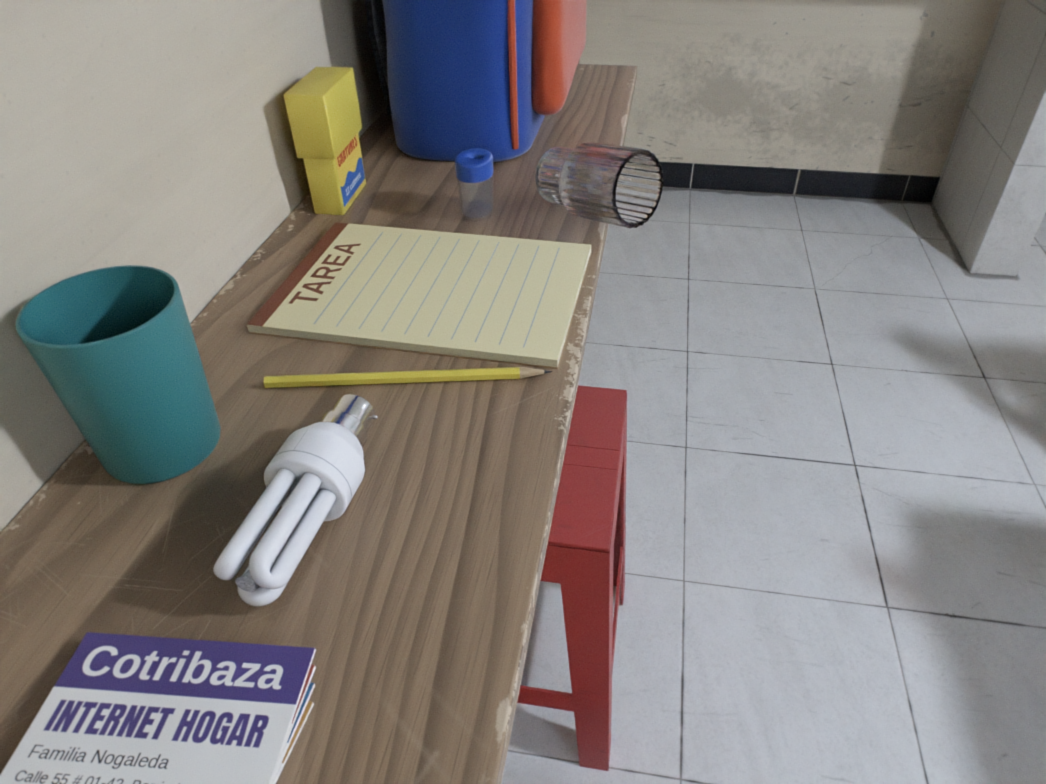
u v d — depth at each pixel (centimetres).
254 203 58.1
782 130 229.5
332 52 69.1
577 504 81.5
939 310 189.0
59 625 33.0
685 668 114.9
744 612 122.4
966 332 181.5
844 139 228.1
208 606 33.6
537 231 60.5
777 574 128.0
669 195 242.0
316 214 63.4
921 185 232.1
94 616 33.3
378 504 38.2
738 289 197.9
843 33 210.0
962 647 116.9
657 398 164.2
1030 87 178.6
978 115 206.5
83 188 40.6
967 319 185.7
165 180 47.3
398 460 40.6
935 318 186.3
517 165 70.7
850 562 129.7
